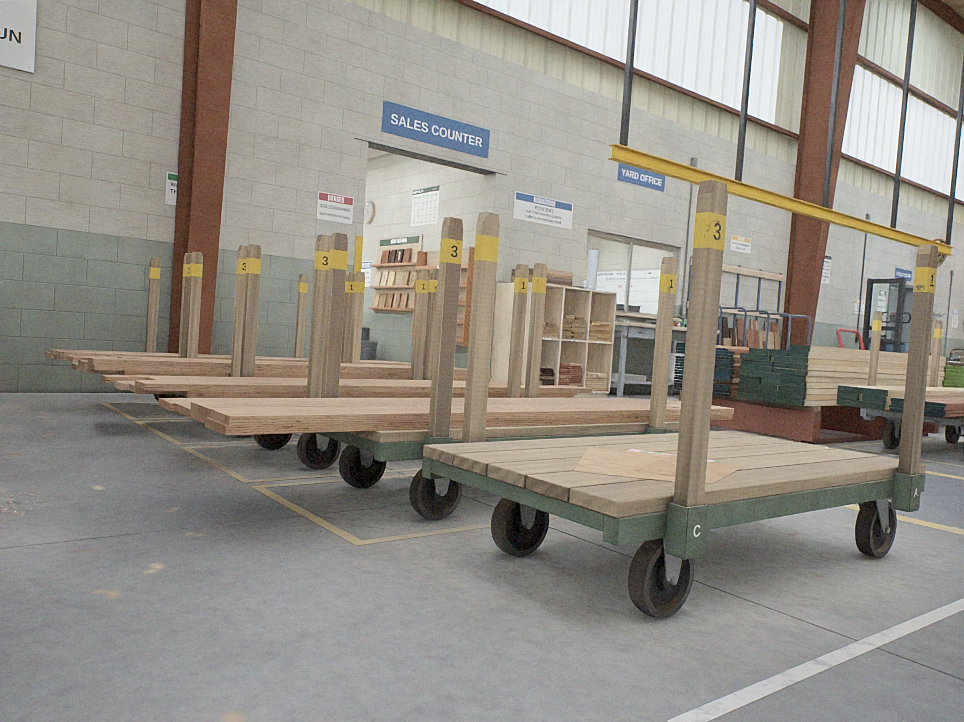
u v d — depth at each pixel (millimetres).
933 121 14822
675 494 1667
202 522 2402
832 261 12502
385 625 1677
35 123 5410
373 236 10373
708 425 1672
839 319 12780
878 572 2372
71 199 5578
